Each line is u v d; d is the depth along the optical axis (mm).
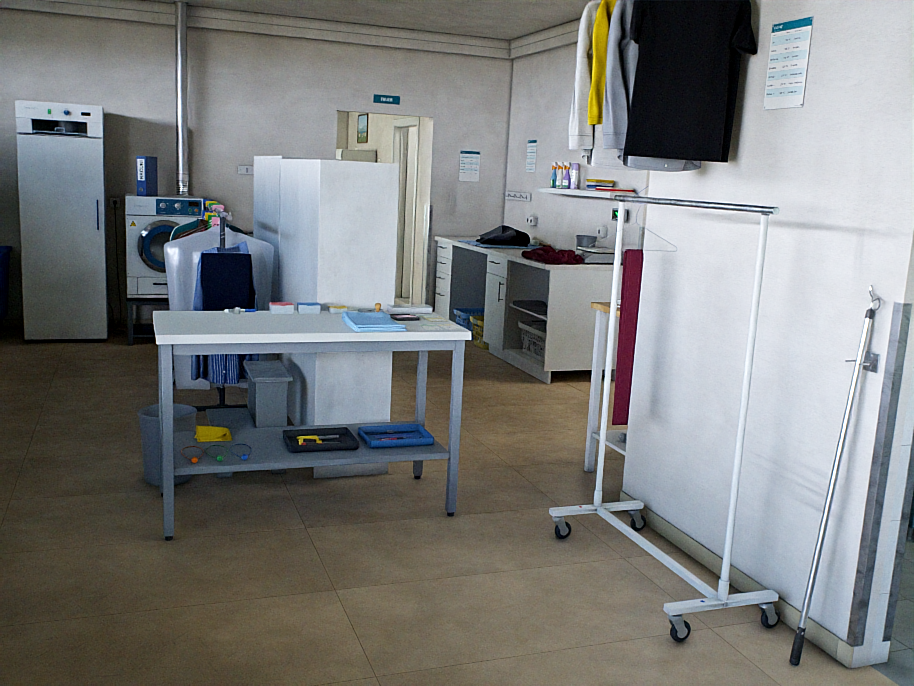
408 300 10855
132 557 3486
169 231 7347
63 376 6268
